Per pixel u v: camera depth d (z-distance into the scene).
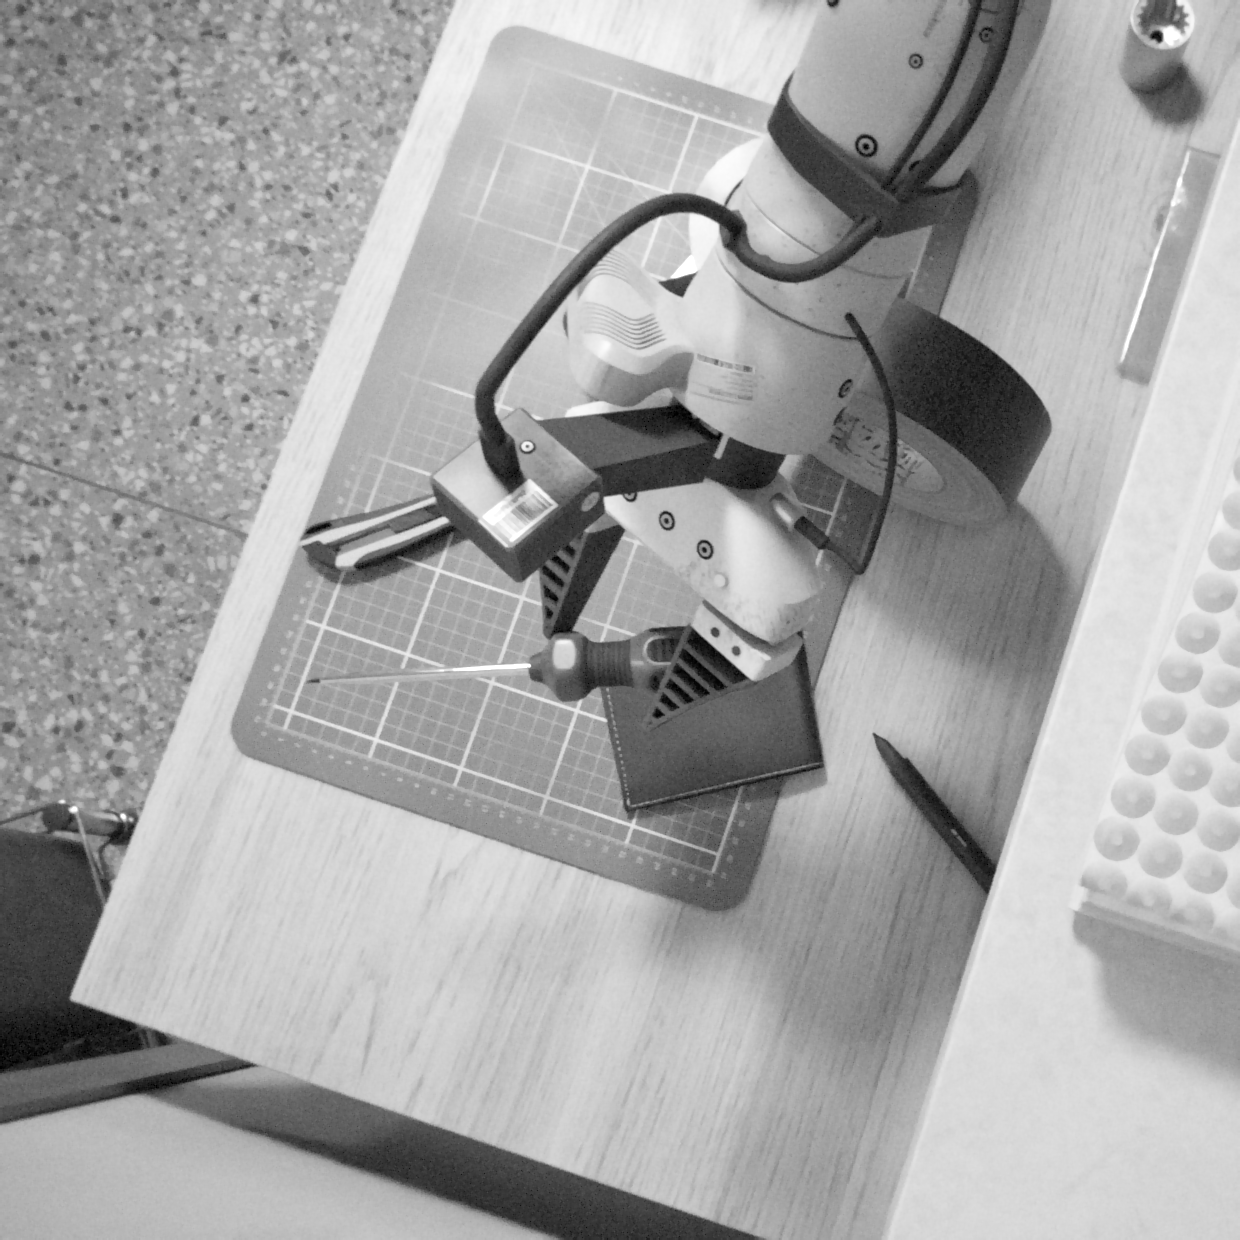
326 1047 0.834
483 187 0.895
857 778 0.855
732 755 0.842
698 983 0.840
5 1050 1.443
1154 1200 0.380
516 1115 0.830
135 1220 0.678
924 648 0.865
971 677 0.863
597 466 0.533
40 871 1.476
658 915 0.844
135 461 1.800
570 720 0.855
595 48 0.907
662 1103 0.832
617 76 0.904
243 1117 0.924
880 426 0.759
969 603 0.868
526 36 0.907
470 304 0.886
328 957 0.840
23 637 1.772
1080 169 0.902
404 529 0.855
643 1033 0.836
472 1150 1.043
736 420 0.584
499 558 0.524
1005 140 0.904
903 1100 0.833
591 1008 0.838
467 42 0.909
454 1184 0.934
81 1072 0.868
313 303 1.826
